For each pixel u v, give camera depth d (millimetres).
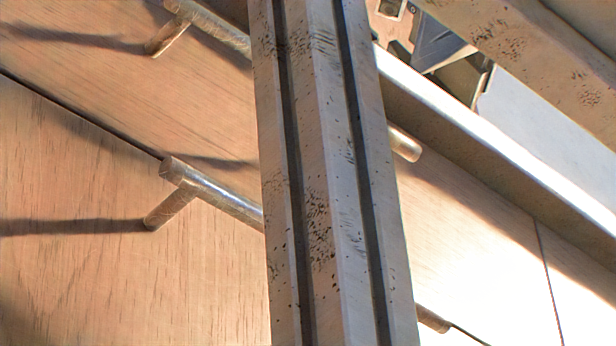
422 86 933
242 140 802
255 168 795
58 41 741
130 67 770
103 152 714
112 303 657
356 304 479
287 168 545
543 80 785
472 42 765
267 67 588
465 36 762
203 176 677
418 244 869
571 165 2770
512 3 748
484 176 978
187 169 672
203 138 778
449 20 754
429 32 1080
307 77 556
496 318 885
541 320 926
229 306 712
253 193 780
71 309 638
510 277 928
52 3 756
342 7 602
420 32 1076
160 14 820
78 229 670
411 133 948
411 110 931
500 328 882
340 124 539
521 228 980
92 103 730
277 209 536
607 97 791
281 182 541
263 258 753
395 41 1186
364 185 535
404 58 1172
